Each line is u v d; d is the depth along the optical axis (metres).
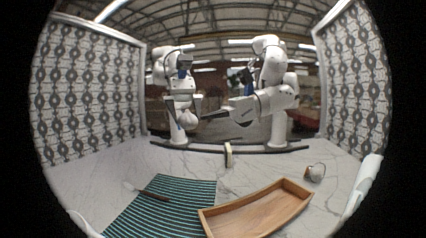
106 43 0.549
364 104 0.187
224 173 0.459
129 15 5.476
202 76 15.459
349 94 0.321
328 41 0.448
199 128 1.388
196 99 0.351
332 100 0.504
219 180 0.410
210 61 15.024
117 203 0.188
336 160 0.284
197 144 0.810
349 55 0.273
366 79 0.162
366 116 0.165
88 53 0.416
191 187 0.364
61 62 0.216
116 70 0.684
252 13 7.396
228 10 7.426
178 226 0.175
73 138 0.304
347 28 0.212
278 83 0.335
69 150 0.249
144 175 0.400
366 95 0.171
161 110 1.612
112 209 0.150
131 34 9.129
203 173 0.465
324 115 0.578
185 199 0.296
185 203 0.276
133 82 0.872
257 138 2.801
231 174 0.447
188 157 0.617
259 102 0.291
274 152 0.575
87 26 0.326
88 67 0.437
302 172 0.337
